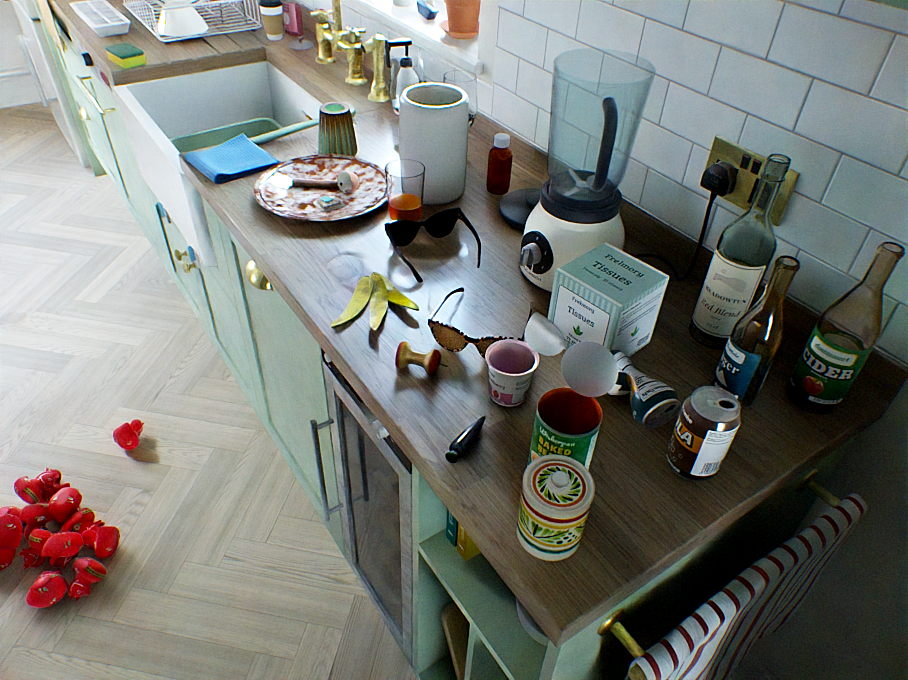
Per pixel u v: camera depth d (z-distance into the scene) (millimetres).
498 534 786
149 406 2142
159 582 1701
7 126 3595
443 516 1079
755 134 1003
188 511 1857
